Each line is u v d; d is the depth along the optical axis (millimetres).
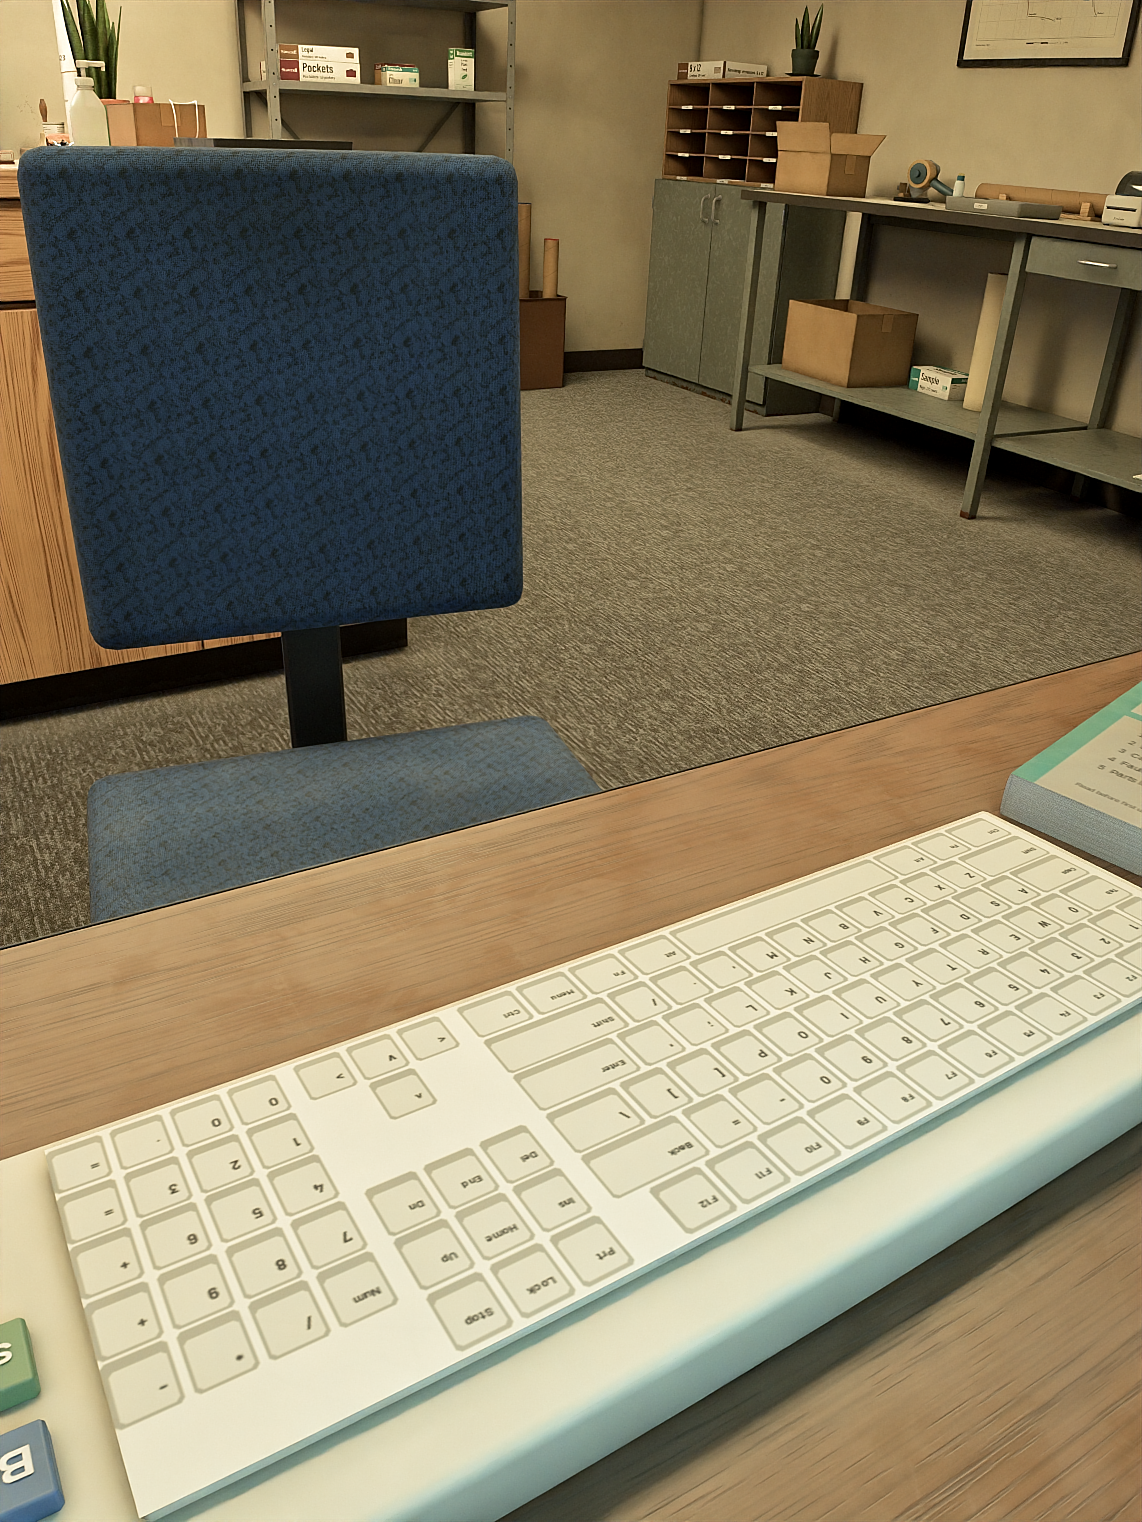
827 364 4113
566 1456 243
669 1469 254
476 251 975
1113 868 484
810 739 578
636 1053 339
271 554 1011
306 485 999
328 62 3959
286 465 985
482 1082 328
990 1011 356
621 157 5088
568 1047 342
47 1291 264
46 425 1833
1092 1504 248
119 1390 236
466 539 1076
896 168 4221
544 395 4953
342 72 3999
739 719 2233
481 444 1045
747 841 490
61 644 2012
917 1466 256
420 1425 234
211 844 960
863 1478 253
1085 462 3228
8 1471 216
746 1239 280
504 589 1111
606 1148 303
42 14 3761
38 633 1982
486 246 976
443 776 1079
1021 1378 276
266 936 418
